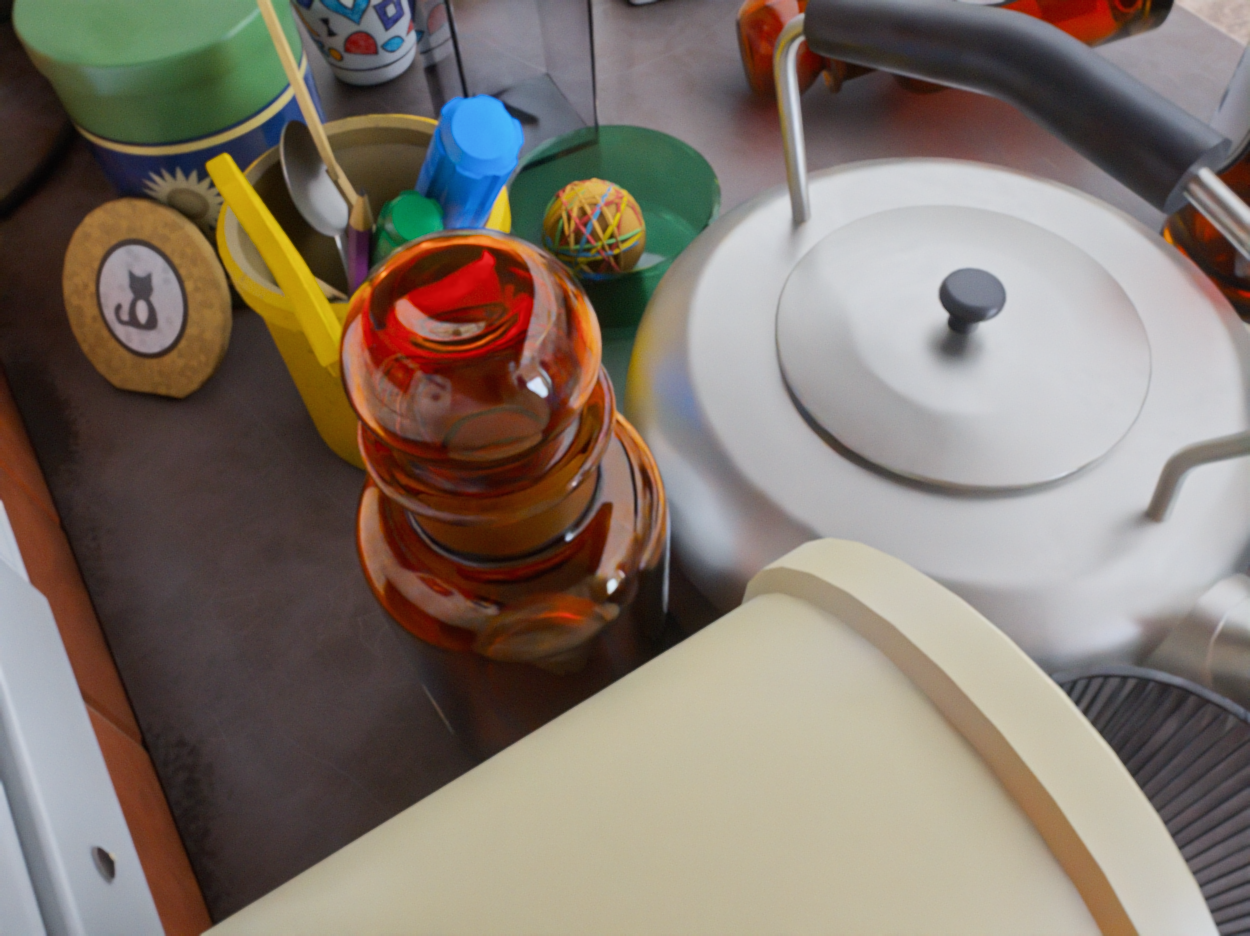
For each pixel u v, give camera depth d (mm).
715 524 326
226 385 481
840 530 313
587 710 185
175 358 466
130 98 405
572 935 144
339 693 396
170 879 334
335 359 248
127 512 444
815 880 146
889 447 320
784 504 319
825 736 159
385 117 407
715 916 143
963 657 160
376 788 376
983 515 313
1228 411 332
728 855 148
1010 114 565
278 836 368
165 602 420
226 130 427
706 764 159
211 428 467
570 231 466
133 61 393
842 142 557
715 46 606
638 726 171
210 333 459
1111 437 320
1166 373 340
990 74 266
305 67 456
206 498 447
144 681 402
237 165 441
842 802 152
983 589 302
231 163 254
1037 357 333
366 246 331
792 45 338
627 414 370
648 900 145
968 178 395
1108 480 319
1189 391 336
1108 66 251
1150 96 245
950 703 158
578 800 160
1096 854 146
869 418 326
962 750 155
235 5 411
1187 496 316
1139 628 305
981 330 339
